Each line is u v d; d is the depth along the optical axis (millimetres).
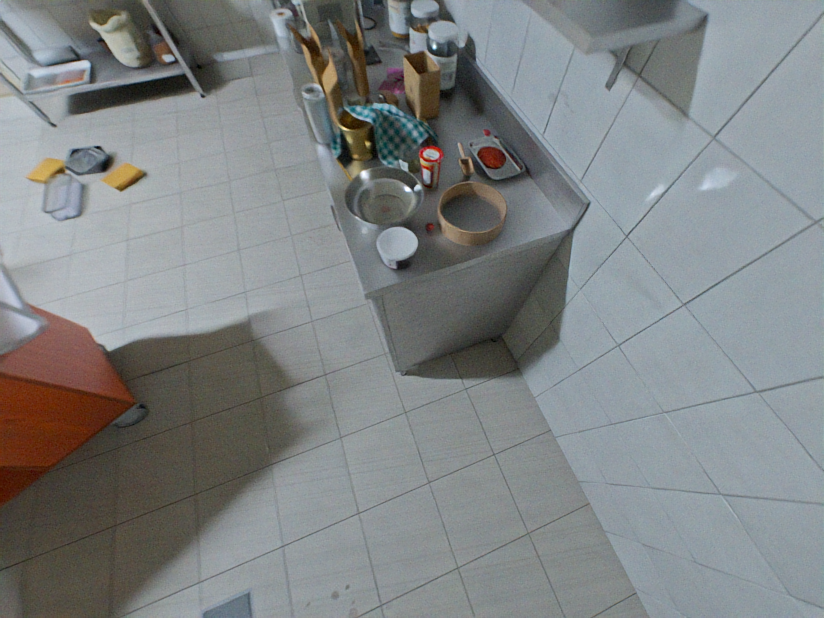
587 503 1386
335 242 2014
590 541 1325
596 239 853
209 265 1928
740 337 591
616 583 1264
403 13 1296
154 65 2508
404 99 1187
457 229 839
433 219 925
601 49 470
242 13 2726
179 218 2092
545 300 1195
